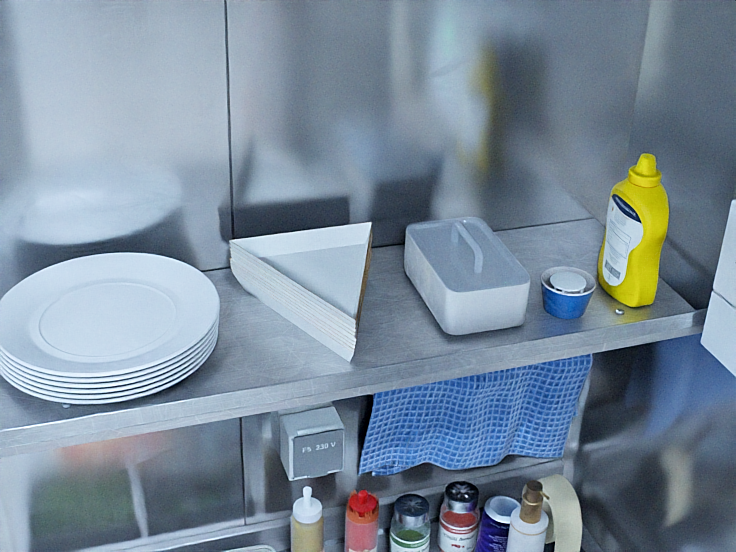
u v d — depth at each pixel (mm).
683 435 1472
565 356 1254
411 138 1385
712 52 1288
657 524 1571
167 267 1285
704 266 1371
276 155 1334
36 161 1235
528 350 1229
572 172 1497
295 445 1499
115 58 1205
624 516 1665
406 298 1339
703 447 1428
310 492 1510
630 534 1654
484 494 1747
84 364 1117
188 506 1574
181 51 1227
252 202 1356
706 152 1331
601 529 1746
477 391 1524
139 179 1289
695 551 1479
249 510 1617
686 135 1367
